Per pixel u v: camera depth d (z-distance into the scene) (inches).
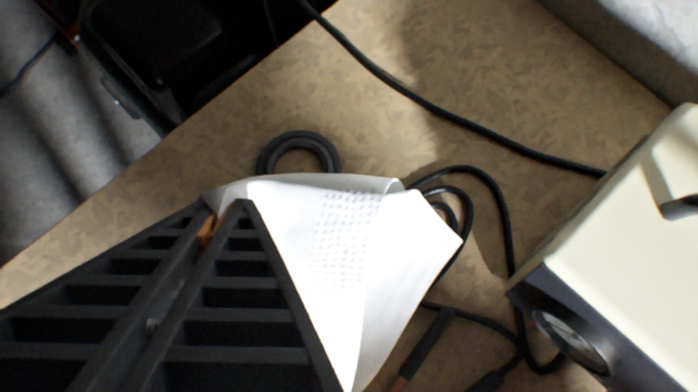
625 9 17.50
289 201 5.72
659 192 12.60
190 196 18.32
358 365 11.47
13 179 55.14
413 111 18.95
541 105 18.82
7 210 54.13
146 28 35.56
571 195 17.78
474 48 19.62
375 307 10.54
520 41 19.63
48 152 55.91
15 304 3.59
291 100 19.28
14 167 55.55
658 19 16.80
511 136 18.51
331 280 5.73
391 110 19.00
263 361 3.10
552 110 18.74
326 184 5.82
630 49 18.47
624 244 12.26
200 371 3.12
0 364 3.12
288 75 19.60
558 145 18.34
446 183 18.09
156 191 18.43
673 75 17.82
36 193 54.57
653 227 12.35
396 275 10.43
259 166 18.29
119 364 3.20
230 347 3.21
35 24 60.86
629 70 19.15
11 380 3.17
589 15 18.84
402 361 16.41
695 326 11.66
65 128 56.69
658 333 11.64
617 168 14.28
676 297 11.86
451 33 19.85
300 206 5.71
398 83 19.31
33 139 56.45
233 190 5.39
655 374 11.96
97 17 36.23
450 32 19.87
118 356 3.18
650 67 18.33
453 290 17.00
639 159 12.91
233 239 4.62
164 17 35.77
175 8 35.95
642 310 11.80
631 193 12.62
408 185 18.12
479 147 18.44
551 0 19.75
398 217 8.17
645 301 11.86
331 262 5.71
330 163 18.15
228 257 4.26
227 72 30.87
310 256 5.69
